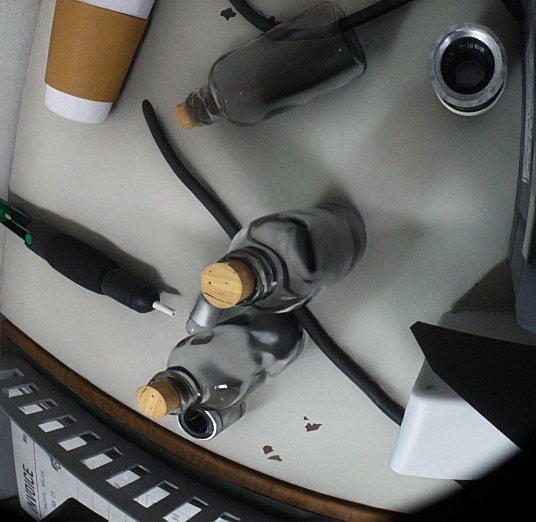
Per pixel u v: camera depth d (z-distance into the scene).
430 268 0.174
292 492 0.164
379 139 0.206
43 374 0.293
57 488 0.234
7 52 0.377
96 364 0.265
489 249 0.161
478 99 0.135
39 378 0.284
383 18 0.219
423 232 0.181
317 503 0.153
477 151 0.177
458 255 0.169
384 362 0.170
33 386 0.289
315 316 0.198
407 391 0.158
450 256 0.171
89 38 0.264
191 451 0.207
